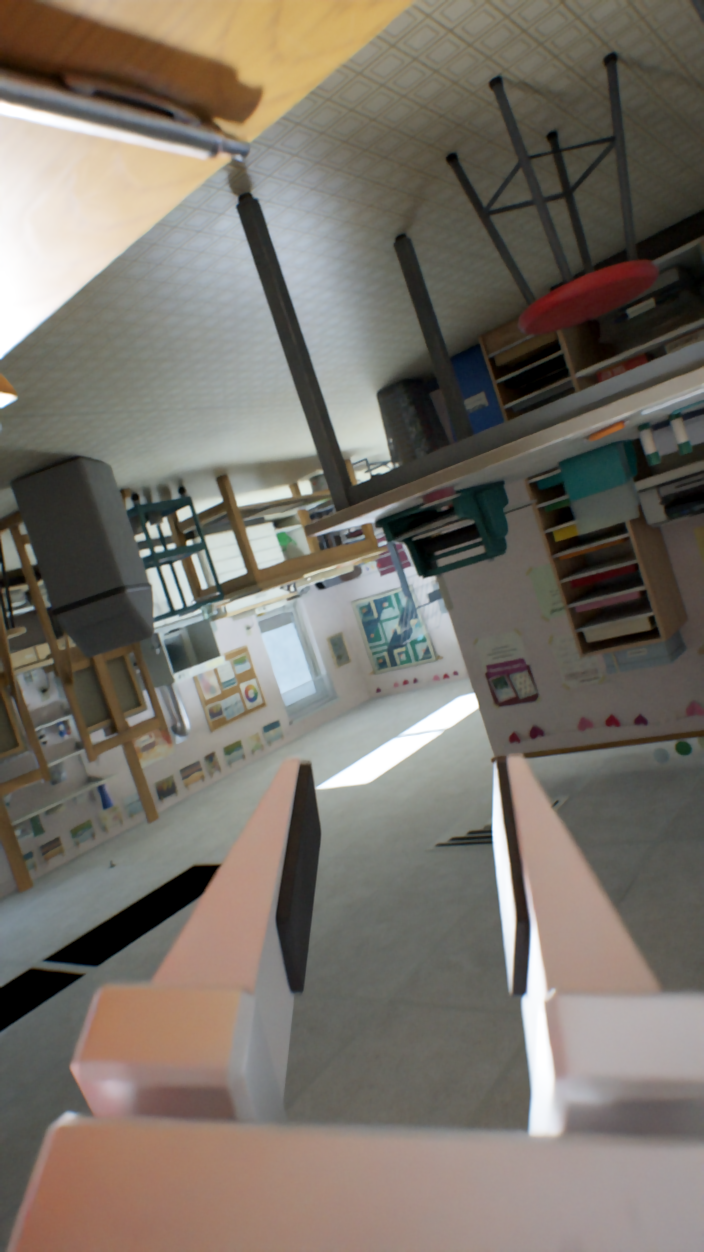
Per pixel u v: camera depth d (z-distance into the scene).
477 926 3.191
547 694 4.363
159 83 0.206
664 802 3.800
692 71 1.873
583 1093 0.083
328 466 1.794
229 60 0.206
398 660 9.485
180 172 0.249
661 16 1.608
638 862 3.282
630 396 1.339
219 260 2.066
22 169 0.222
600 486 2.008
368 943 3.352
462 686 8.633
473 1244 0.069
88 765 6.848
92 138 0.219
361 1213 0.072
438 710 7.786
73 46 0.184
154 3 0.179
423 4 1.346
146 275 2.015
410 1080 2.373
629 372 1.386
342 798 5.743
